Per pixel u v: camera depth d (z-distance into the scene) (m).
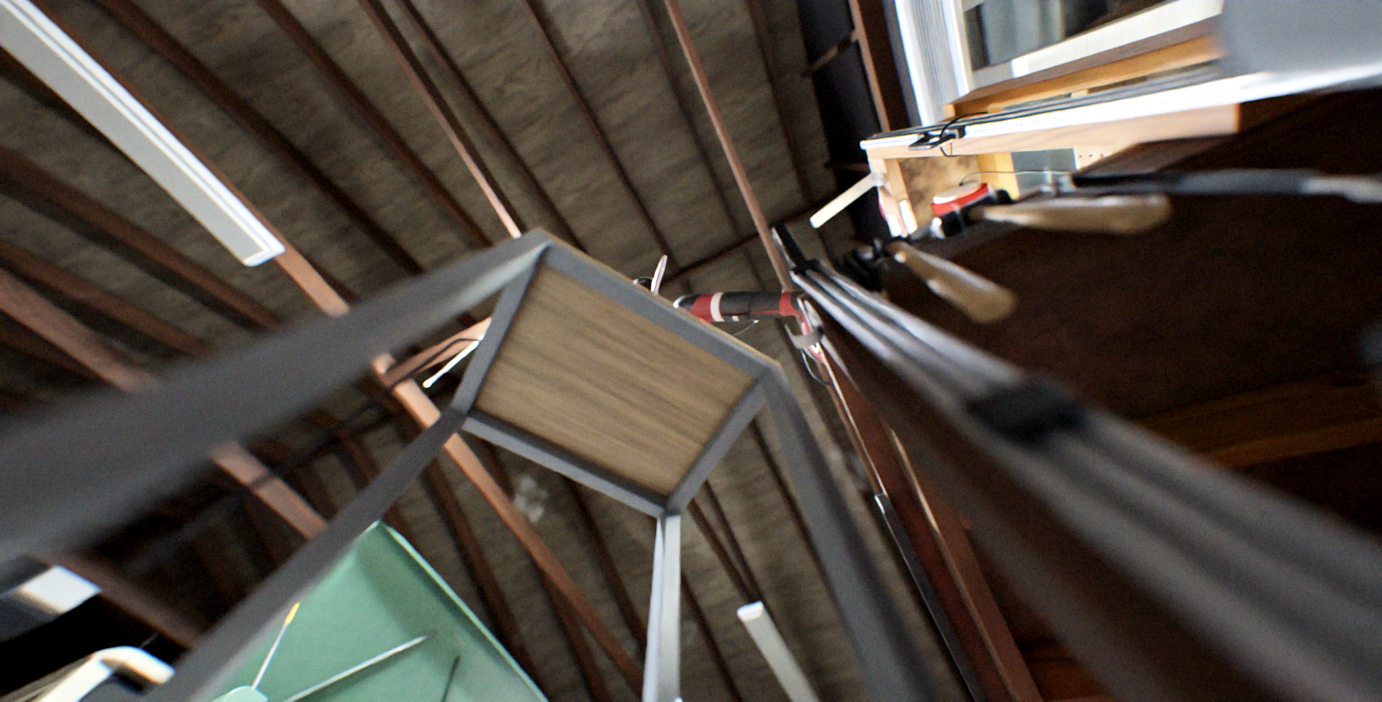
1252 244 0.716
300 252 3.523
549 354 0.710
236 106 2.911
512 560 4.588
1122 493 0.200
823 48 2.756
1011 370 0.795
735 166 2.295
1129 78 0.936
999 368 0.298
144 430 0.183
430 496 4.639
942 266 0.520
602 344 0.702
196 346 3.853
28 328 2.710
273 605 0.429
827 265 3.786
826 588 3.979
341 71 2.904
